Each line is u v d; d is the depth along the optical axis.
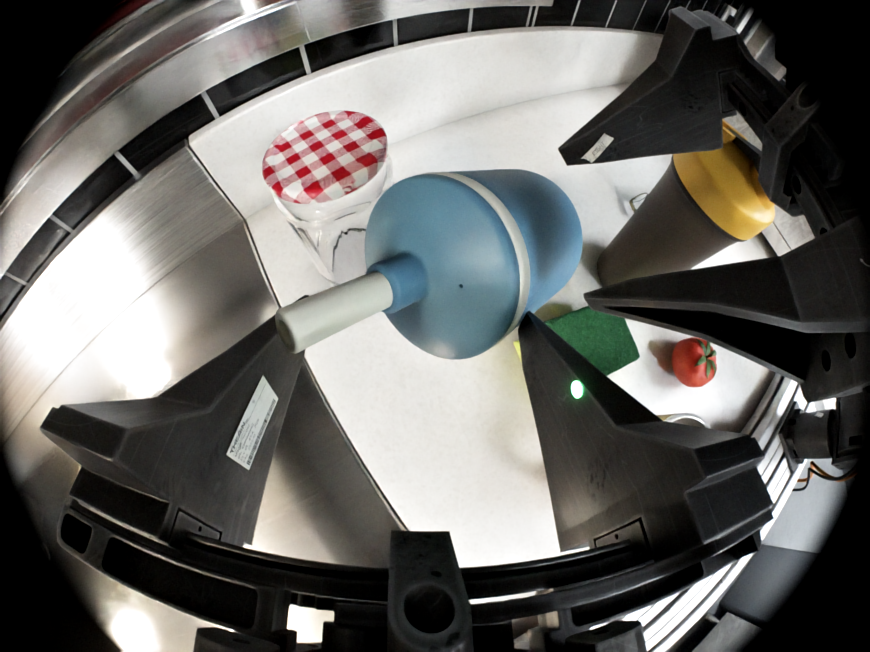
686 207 0.166
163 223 0.248
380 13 0.203
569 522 0.075
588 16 0.301
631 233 0.239
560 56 0.343
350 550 0.225
